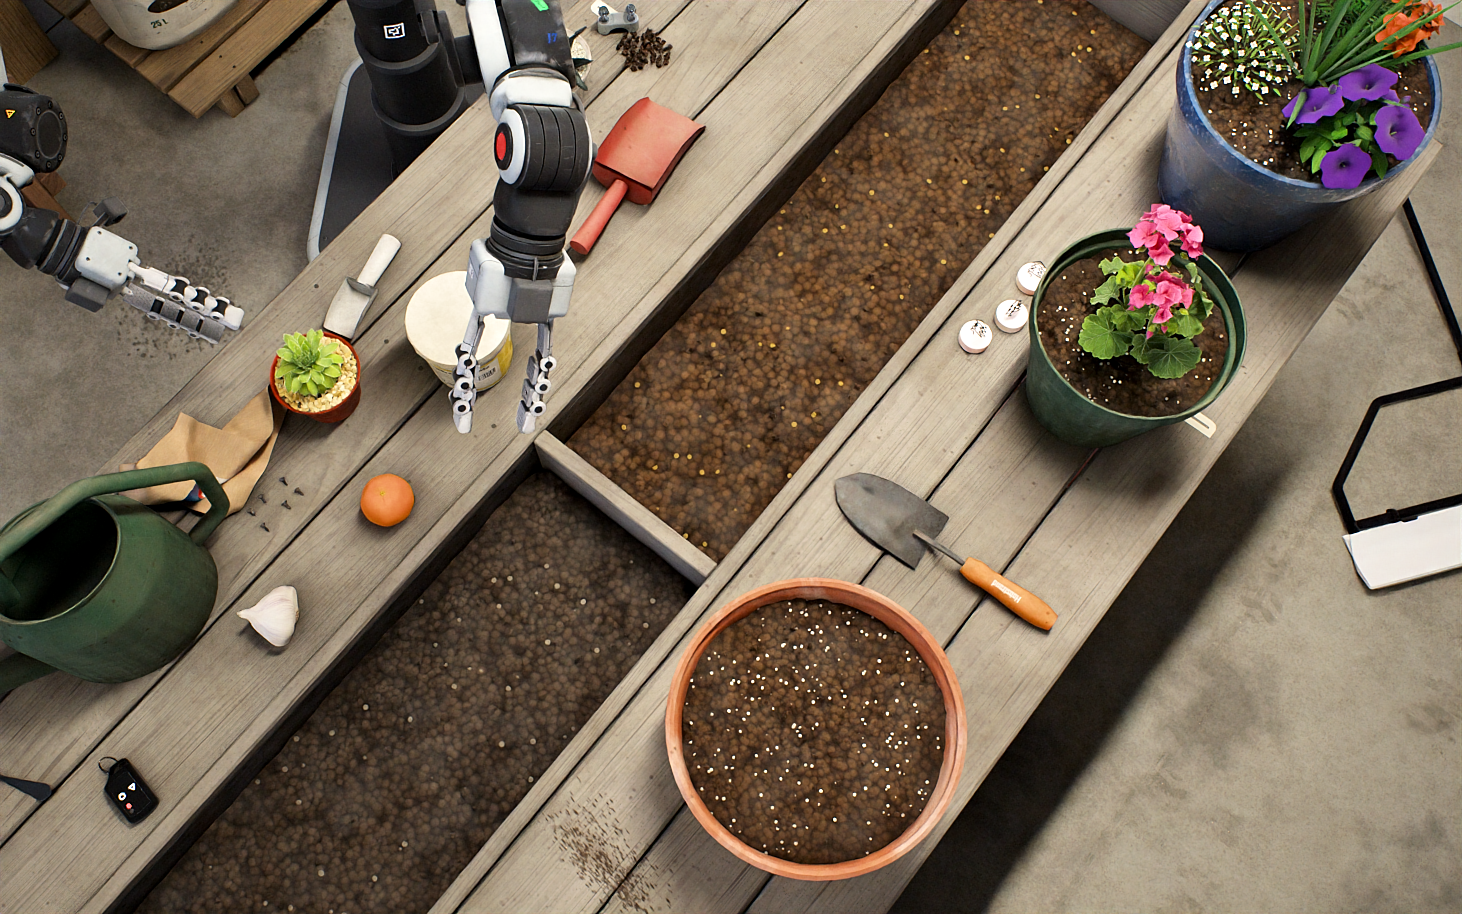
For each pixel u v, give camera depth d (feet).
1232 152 4.942
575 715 5.275
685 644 5.158
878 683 4.730
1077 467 5.405
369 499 5.174
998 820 7.805
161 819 4.934
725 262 6.011
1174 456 5.422
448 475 5.379
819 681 4.742
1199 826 7.800
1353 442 8.515
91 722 5.049
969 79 6.399
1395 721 8.006
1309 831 7.794
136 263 4.694
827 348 5.910
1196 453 5.427
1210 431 5.455
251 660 5.129
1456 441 8.596
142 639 4.808
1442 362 8.778
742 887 4.866
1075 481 5.393
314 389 5.121
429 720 5.250
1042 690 5.107
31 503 8.410
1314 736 7.974
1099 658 8.122
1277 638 8.168
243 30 9.078
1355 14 4.992
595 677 5.345
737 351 5.915
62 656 4.611
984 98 6.364
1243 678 8.086
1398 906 7.660
